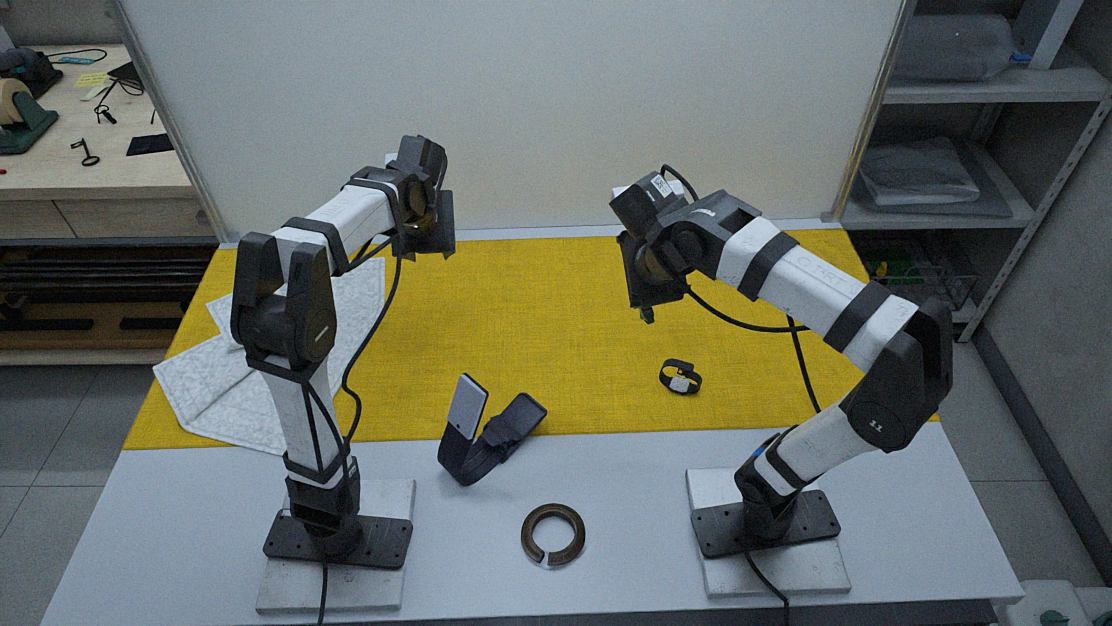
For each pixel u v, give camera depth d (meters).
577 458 1.077
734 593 0.909
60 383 2.309
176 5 1.122
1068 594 1.531
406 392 1.172
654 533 0.988
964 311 2.277
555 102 1.267
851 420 0.677
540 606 0.919
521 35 1.175
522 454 1.084
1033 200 2.050
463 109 1.272
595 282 1.351
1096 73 1.743
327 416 0.766
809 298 0.662
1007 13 1.986
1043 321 2.013
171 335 2.143
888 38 1.193
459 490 1.042
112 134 1.689
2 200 1.565
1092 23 1.809
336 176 1.369
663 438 1.099
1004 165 2.185
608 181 1.396
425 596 0.932
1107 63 1.761
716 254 0.709
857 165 1.361
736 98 1.271
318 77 1.219
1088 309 1.836
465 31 1.167
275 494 1.043
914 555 0.957
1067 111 1.905
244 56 1.187
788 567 0.930
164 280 2.283
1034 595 1.531
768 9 1.154
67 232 1.673
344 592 0.919
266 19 1.143
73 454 2.112
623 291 1.332
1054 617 1.467
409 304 1.319
